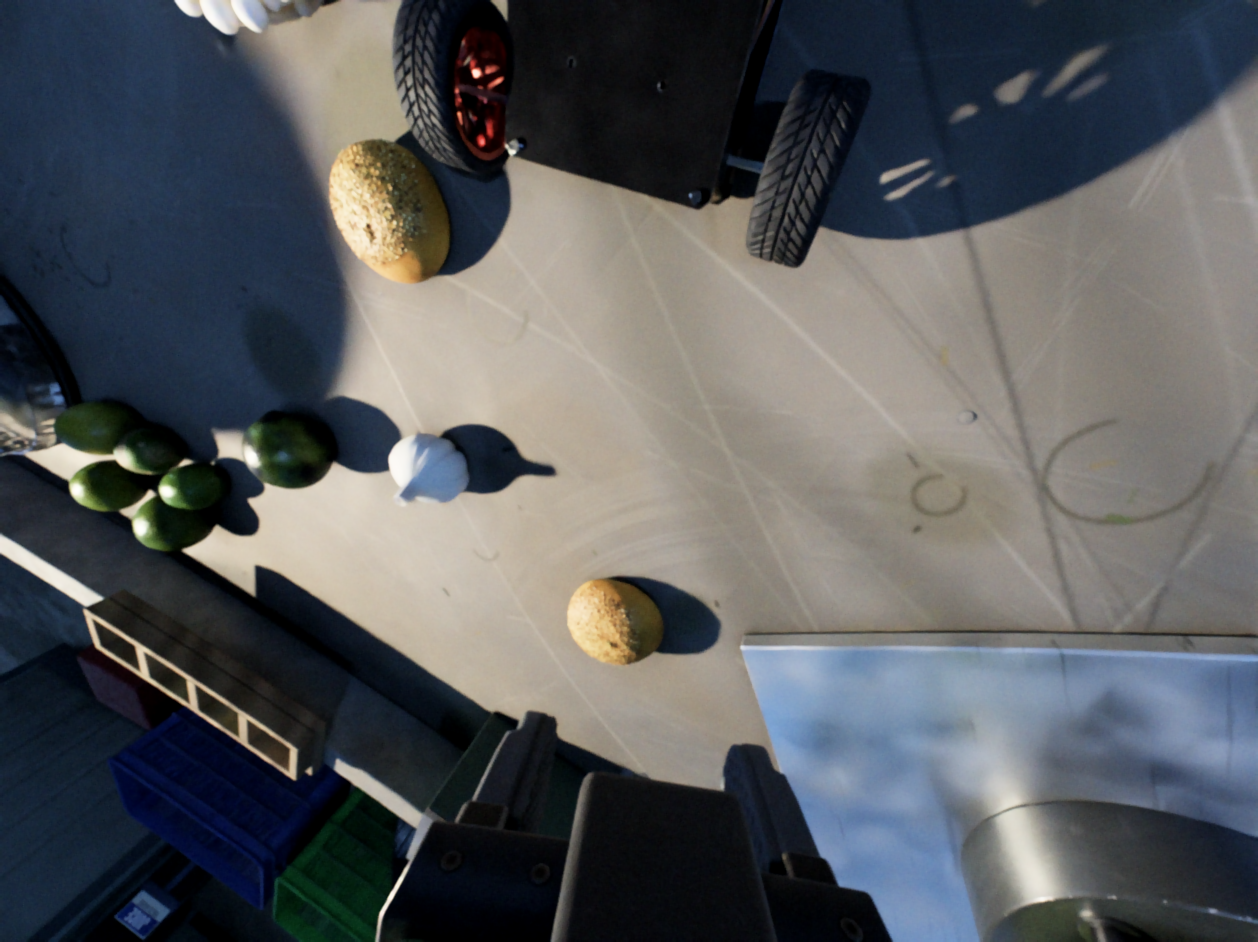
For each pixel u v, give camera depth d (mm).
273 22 235
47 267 442
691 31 171
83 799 2697
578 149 204
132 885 2582
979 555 261
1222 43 168
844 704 315
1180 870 247
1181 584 235
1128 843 261
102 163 368
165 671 515
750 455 284
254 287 368
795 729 339
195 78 310
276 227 337
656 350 278
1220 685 233
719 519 309
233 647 547
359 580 486
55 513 595
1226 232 184
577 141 203
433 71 194
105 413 466
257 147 315
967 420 236
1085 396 217
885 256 221
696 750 411
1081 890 256
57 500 607
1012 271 208
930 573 275
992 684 272
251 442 360
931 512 261
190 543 498
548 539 370
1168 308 197
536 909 87
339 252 327
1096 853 263
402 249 272
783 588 314
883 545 278
